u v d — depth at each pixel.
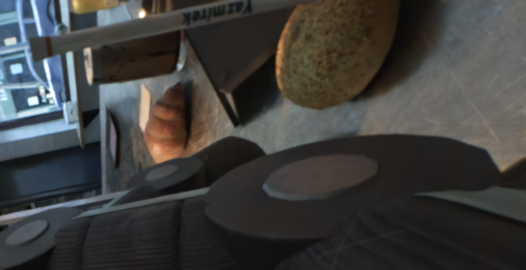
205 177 0.088
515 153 0.134
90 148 3.131
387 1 0.157
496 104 0.136
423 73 0.160
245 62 0.242
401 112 0.173
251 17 0.236
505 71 0.132
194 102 0.410
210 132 0.384
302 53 0.188
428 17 0.154
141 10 0.441
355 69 0.173
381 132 0.186
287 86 0.207
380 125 0.186
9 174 3.072
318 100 0.195
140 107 0.640
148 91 0.574
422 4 0.155
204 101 0.384
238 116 0.322
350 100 0.201
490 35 0.134
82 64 2.492
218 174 0.088
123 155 0.896
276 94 0.263
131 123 0.740
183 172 0.086
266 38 0.229
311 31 0.180
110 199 0.857
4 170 3.106
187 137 0.452
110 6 0.590
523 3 0.123
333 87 0.184
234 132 0.334
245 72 0.247
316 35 0.178
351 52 0.169
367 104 0.191
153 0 0.428
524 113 0.129
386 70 0.177
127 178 0.904
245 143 0.092
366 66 0.171
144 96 0.600
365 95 0.191
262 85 0.278
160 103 0.438
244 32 0.241
